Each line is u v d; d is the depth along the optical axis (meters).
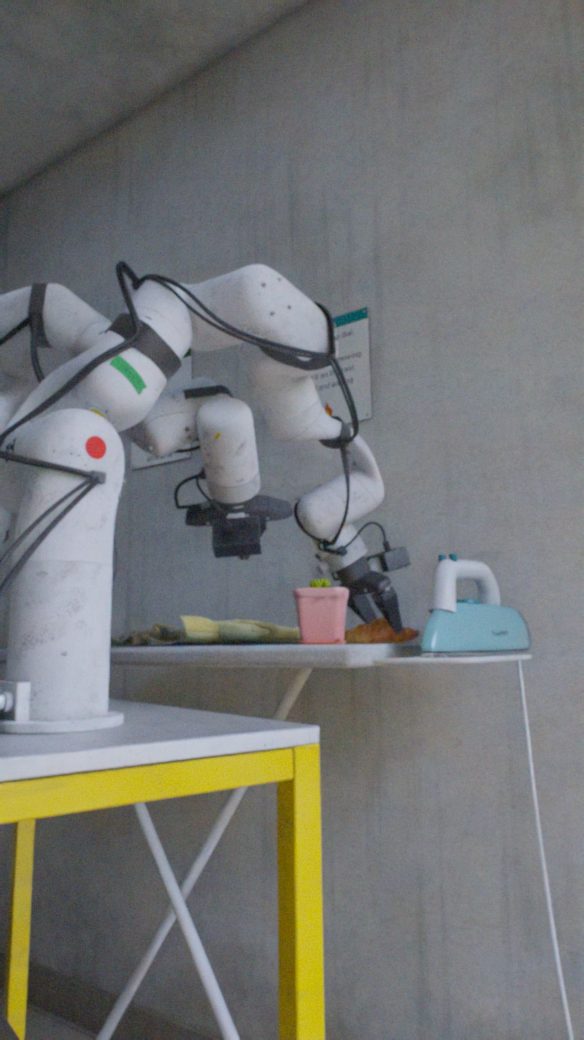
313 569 1.464
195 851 1.544
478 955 1.171
